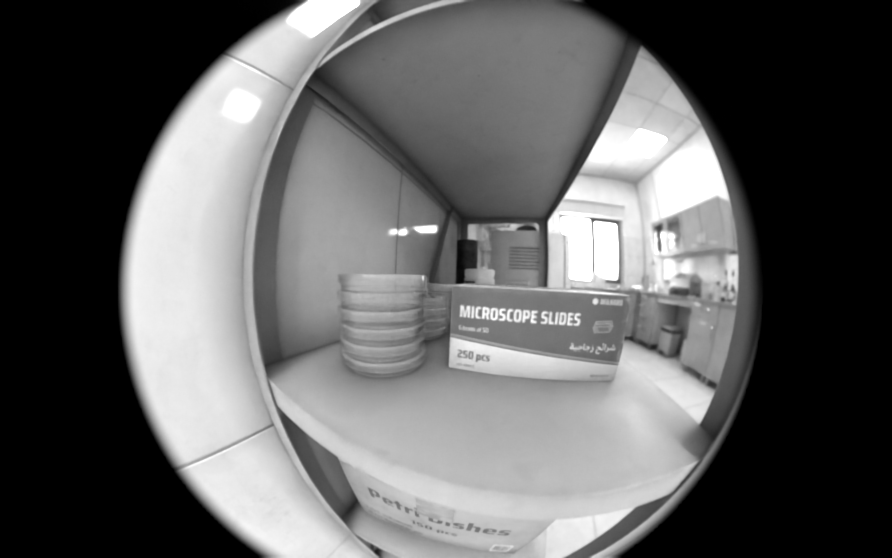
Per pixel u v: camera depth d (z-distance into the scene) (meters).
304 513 0.109
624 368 0.137
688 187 0.977
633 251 2.591
